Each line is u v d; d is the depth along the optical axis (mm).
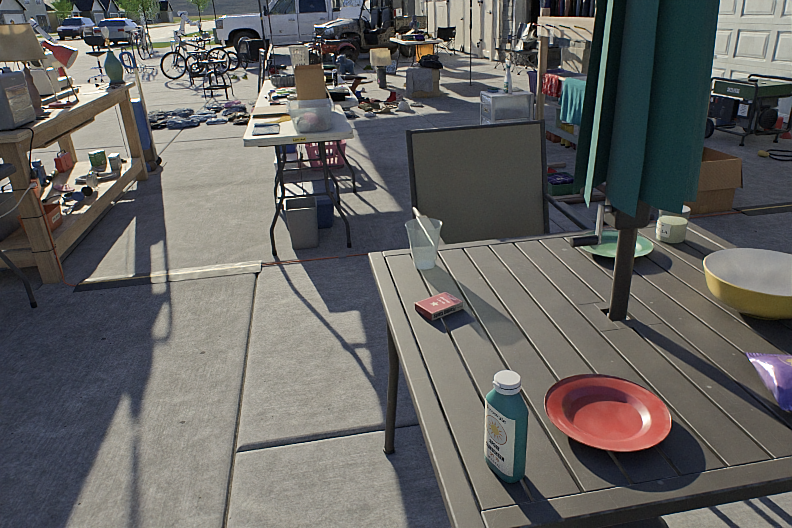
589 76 1114
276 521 1691
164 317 2870
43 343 2689
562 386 1022
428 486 1789
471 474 865
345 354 2491
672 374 1070
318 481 1827
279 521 1691
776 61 6363
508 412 798
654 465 866
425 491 1771
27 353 2614
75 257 3651
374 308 2860
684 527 1611
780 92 5321
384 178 5016
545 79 4669
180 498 1788
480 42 15163
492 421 833
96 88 4692
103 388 2340
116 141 7063
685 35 963
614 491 822
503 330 1239
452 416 989
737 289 1184
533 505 806
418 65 9211
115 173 4606
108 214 4428
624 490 823
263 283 3180
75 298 3111
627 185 1064
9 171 2790
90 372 2450
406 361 1146
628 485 832
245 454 1954
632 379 1062
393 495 1762
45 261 3245
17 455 1998
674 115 1012
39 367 2503
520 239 1704
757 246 3346
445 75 12014
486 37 14737
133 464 1933
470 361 1138
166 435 2060
